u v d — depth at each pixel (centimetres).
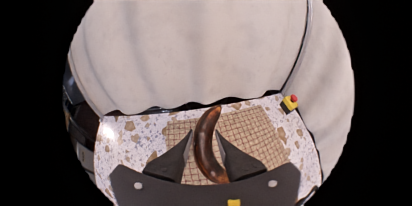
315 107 19.7
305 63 24.0
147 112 81.4
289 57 28.5
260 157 19.4
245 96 36.5
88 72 11.1
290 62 30.1
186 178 15.7
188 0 12.2
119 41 13.0
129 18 10.1
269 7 12.7
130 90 23.0
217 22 16.5
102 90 19.5
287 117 29.4
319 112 16.8
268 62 25.6
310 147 15.7
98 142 13.3
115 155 14.2
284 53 27.2
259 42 21.0
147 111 80.4
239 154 7.1
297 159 14.9
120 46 14.1
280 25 16.2
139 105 28.1
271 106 34.3
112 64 14.7
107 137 17.6
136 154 17.9
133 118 27.4
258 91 35.2
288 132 24.2
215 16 15.2
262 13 14.7
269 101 36.6
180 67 24.4
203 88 29.2
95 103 18.7
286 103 30.3
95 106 18.9
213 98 34.2
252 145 22.6
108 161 10.6
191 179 15.6
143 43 15.3
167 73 23.3
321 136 13.1
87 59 8.3
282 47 22.8
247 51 24.1
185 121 28.7
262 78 30.3
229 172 5.6
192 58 22.8
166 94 27.6
